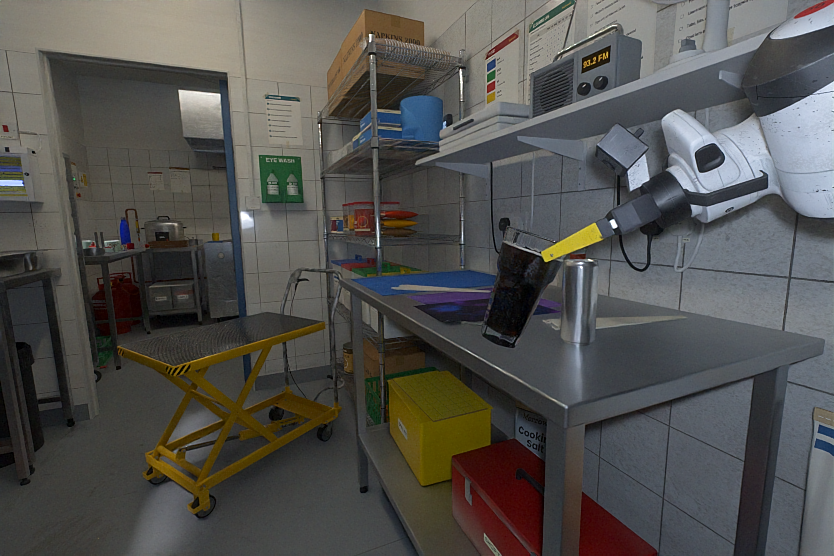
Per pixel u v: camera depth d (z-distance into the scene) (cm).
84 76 429.1
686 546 96.8
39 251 200.5
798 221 72.6
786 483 77.3
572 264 66.5
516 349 66.8
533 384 52.5
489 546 95.7
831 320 69.5
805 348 67.1
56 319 213.3
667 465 99.7
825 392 71.0
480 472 103.7
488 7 153.5
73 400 226.6
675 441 97.3
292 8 245.7
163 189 471.0
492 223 158.8
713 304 87.0
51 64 369.7
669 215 44.1
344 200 273.9
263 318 202.6
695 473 93.4
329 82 245.4
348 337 287.9
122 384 281.0
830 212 33.5
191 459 189.7
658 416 101.0
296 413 211.3
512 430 159.8
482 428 131.8
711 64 58.9
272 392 263.4
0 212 203.9
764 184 39.0
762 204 77.5
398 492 124.5
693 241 89.1
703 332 74.7
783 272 75.2
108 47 212.7
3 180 197.8
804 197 34.5
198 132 401.6
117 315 406.5
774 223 75.9
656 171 96.6
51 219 212.4
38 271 198.0
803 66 28.8
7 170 197.9
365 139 172.4
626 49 84.2
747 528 77.3
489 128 113.6
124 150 451.3
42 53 205.6
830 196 32.7
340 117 258.1
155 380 287.3
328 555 133.7
